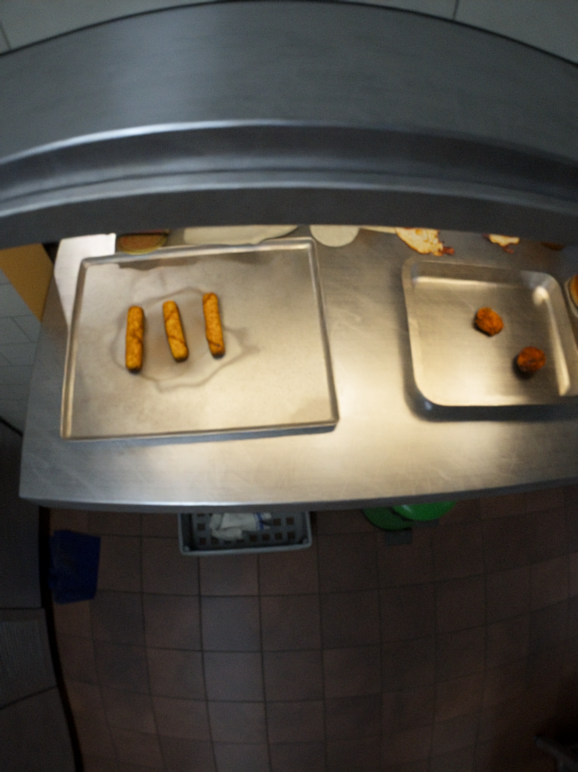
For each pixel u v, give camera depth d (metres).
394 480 0.664
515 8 0.254
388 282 0.791
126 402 0.686
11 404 1.105
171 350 0.701
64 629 1.369
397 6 0.280
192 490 0.647
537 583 1.502
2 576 1.051
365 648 1.416
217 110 0.205
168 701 1.300
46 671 1.133
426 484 0.664
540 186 0.237
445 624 1.450
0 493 1.140
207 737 1.246
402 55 0.241
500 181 0.238
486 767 1.164
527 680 1.334
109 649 1.361
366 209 0.248
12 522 1.188
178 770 1.158
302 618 1.453
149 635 1.398
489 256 0.828
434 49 0.251
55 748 0.946
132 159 0.217
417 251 0.817
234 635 1.420
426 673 1.376
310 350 0.731
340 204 0.244
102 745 1.166
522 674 1.349
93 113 0.206
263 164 0.230
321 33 0.248
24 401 1.088
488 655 1.396
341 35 0.248
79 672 1.304
